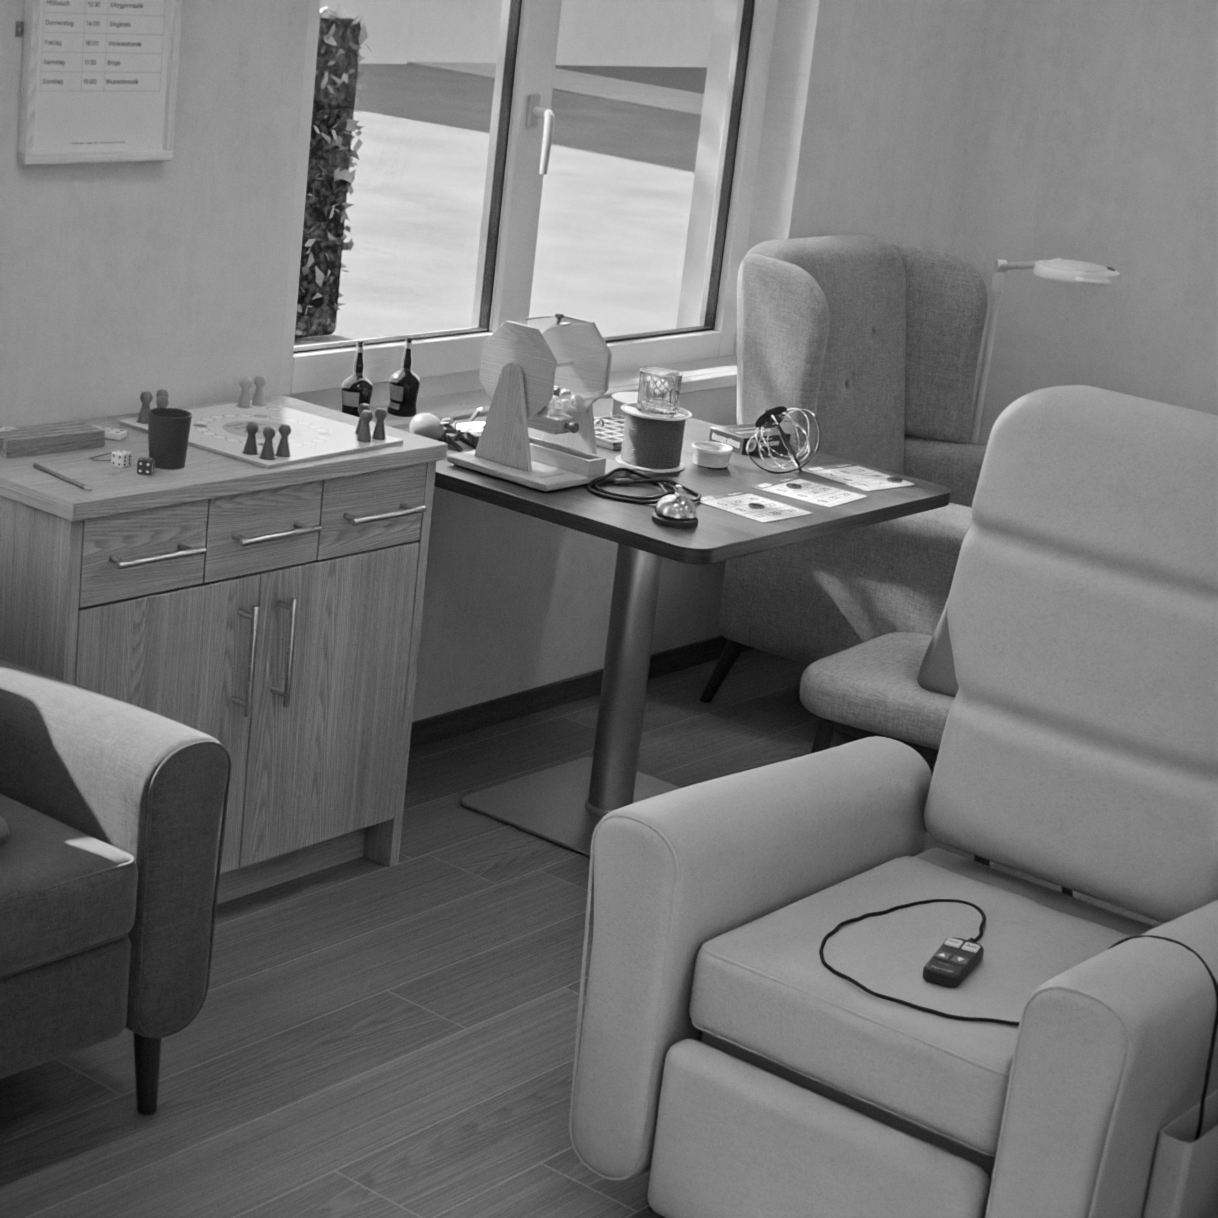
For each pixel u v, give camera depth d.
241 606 4.319
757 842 3.596
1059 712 3.759
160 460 4.205
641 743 5.674
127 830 3.605
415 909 4.652
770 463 5.155
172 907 3.652
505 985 4.380
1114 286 6.479
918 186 6.538
